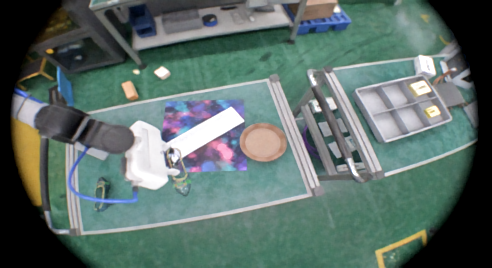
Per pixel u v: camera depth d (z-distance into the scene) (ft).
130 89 5.502
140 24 5.372
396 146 2.117
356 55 6.220
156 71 5.793
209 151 2.103
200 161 2.064
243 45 6.352
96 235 4.246
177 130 2.193
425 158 2.058
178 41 5.778
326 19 6.229
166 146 1.658
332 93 2.406
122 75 5.954
